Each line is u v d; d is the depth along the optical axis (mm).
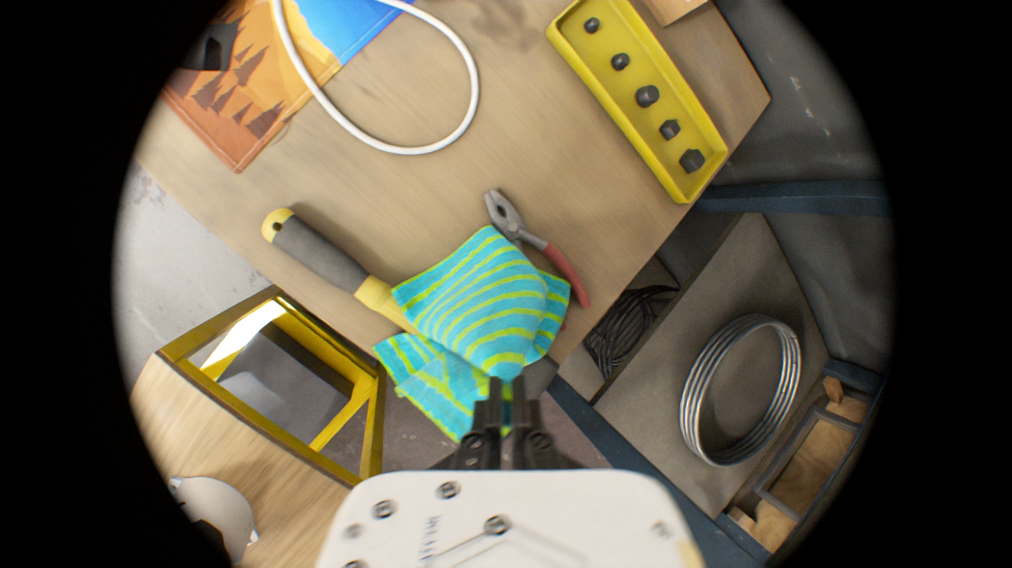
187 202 274
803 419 856
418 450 1306
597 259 407
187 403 455
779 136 510
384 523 86
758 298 705
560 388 655
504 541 82
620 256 416
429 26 309
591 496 94
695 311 653
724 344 647
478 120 339
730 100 428
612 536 82
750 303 699
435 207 342
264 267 305
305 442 930
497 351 198
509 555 78
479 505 91
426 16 301
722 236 658
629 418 650
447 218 347
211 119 267
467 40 322
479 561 77
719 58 412
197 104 261
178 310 977
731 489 811
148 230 908
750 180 635
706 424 725
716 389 713
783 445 854
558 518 87
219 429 475
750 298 697
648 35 358
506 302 256
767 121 506
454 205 347
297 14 272
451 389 195
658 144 402
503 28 329
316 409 925
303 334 975
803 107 437
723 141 408
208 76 259
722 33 408
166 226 927
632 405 646
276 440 513
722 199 670
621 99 378
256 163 287
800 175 535
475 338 220
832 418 788
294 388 898
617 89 374
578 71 352
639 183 406
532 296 273
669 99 396
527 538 82
